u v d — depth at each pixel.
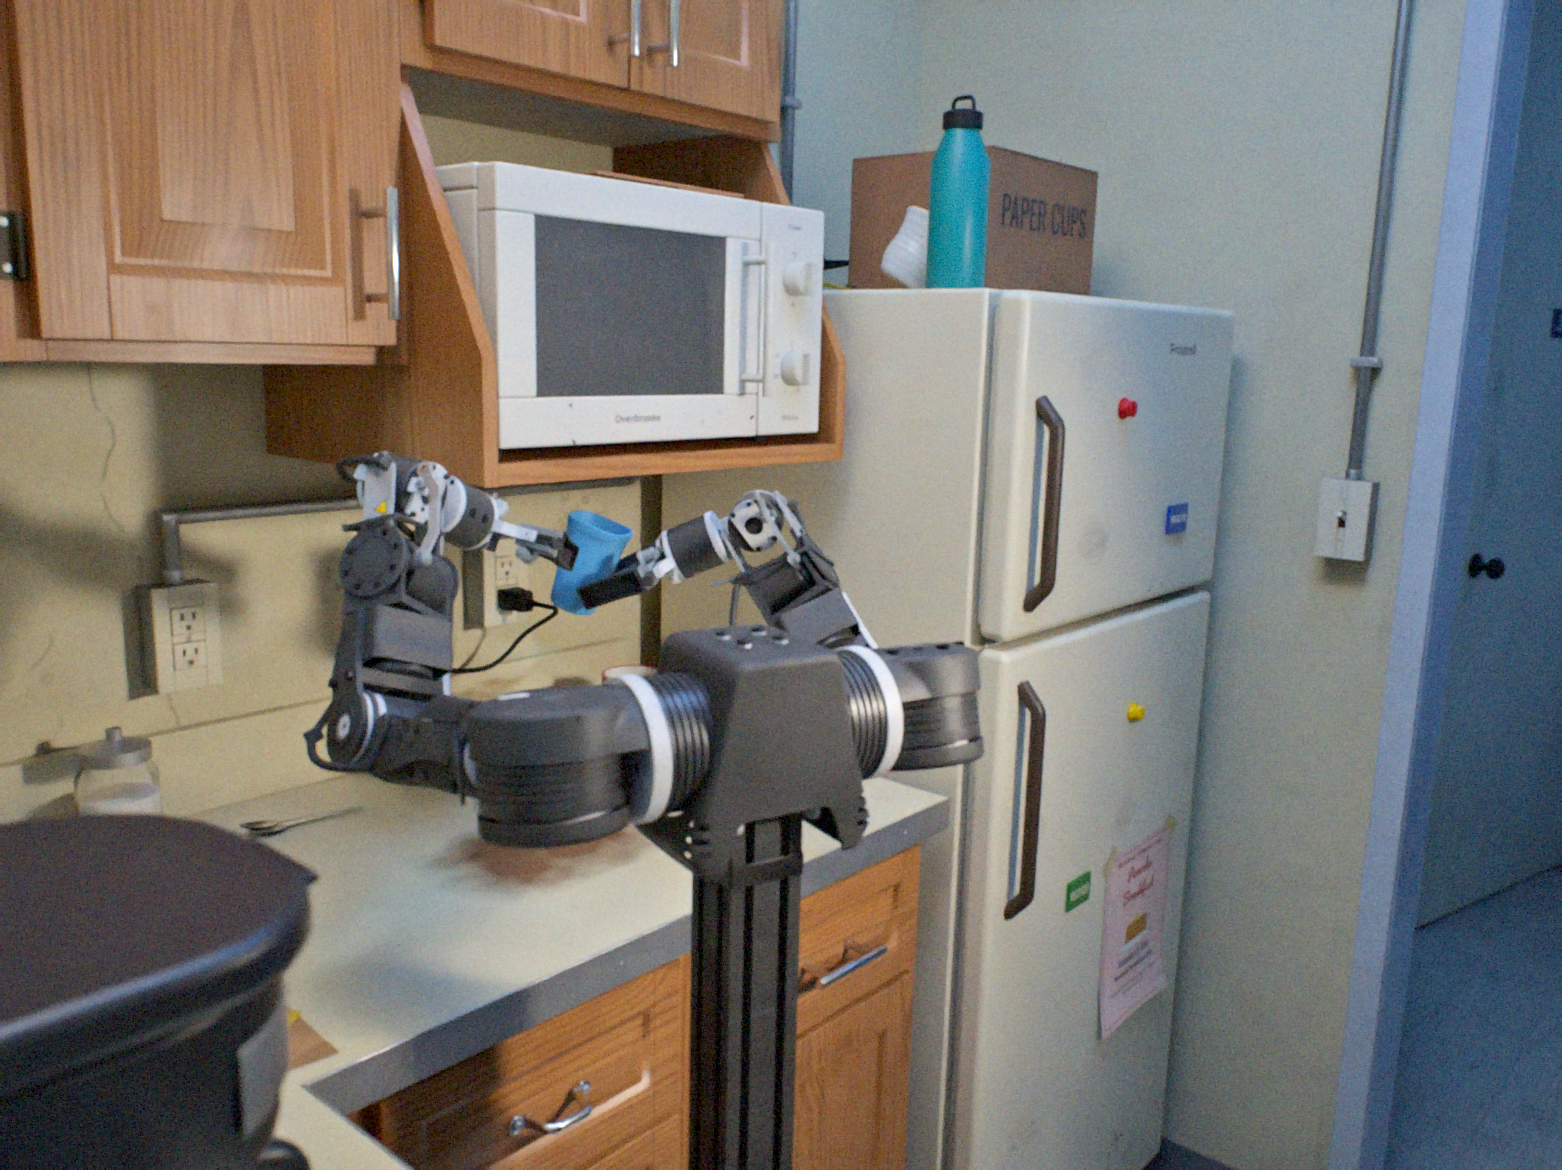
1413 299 1.786
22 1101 0.416
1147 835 1.895
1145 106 2.007
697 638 0.911
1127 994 1.913
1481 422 3.015
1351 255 1.833
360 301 1.167
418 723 0.910
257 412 1.435
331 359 1.175
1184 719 1.942
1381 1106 2.031
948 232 1.561
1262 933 2.050
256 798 1.479
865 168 1.820
